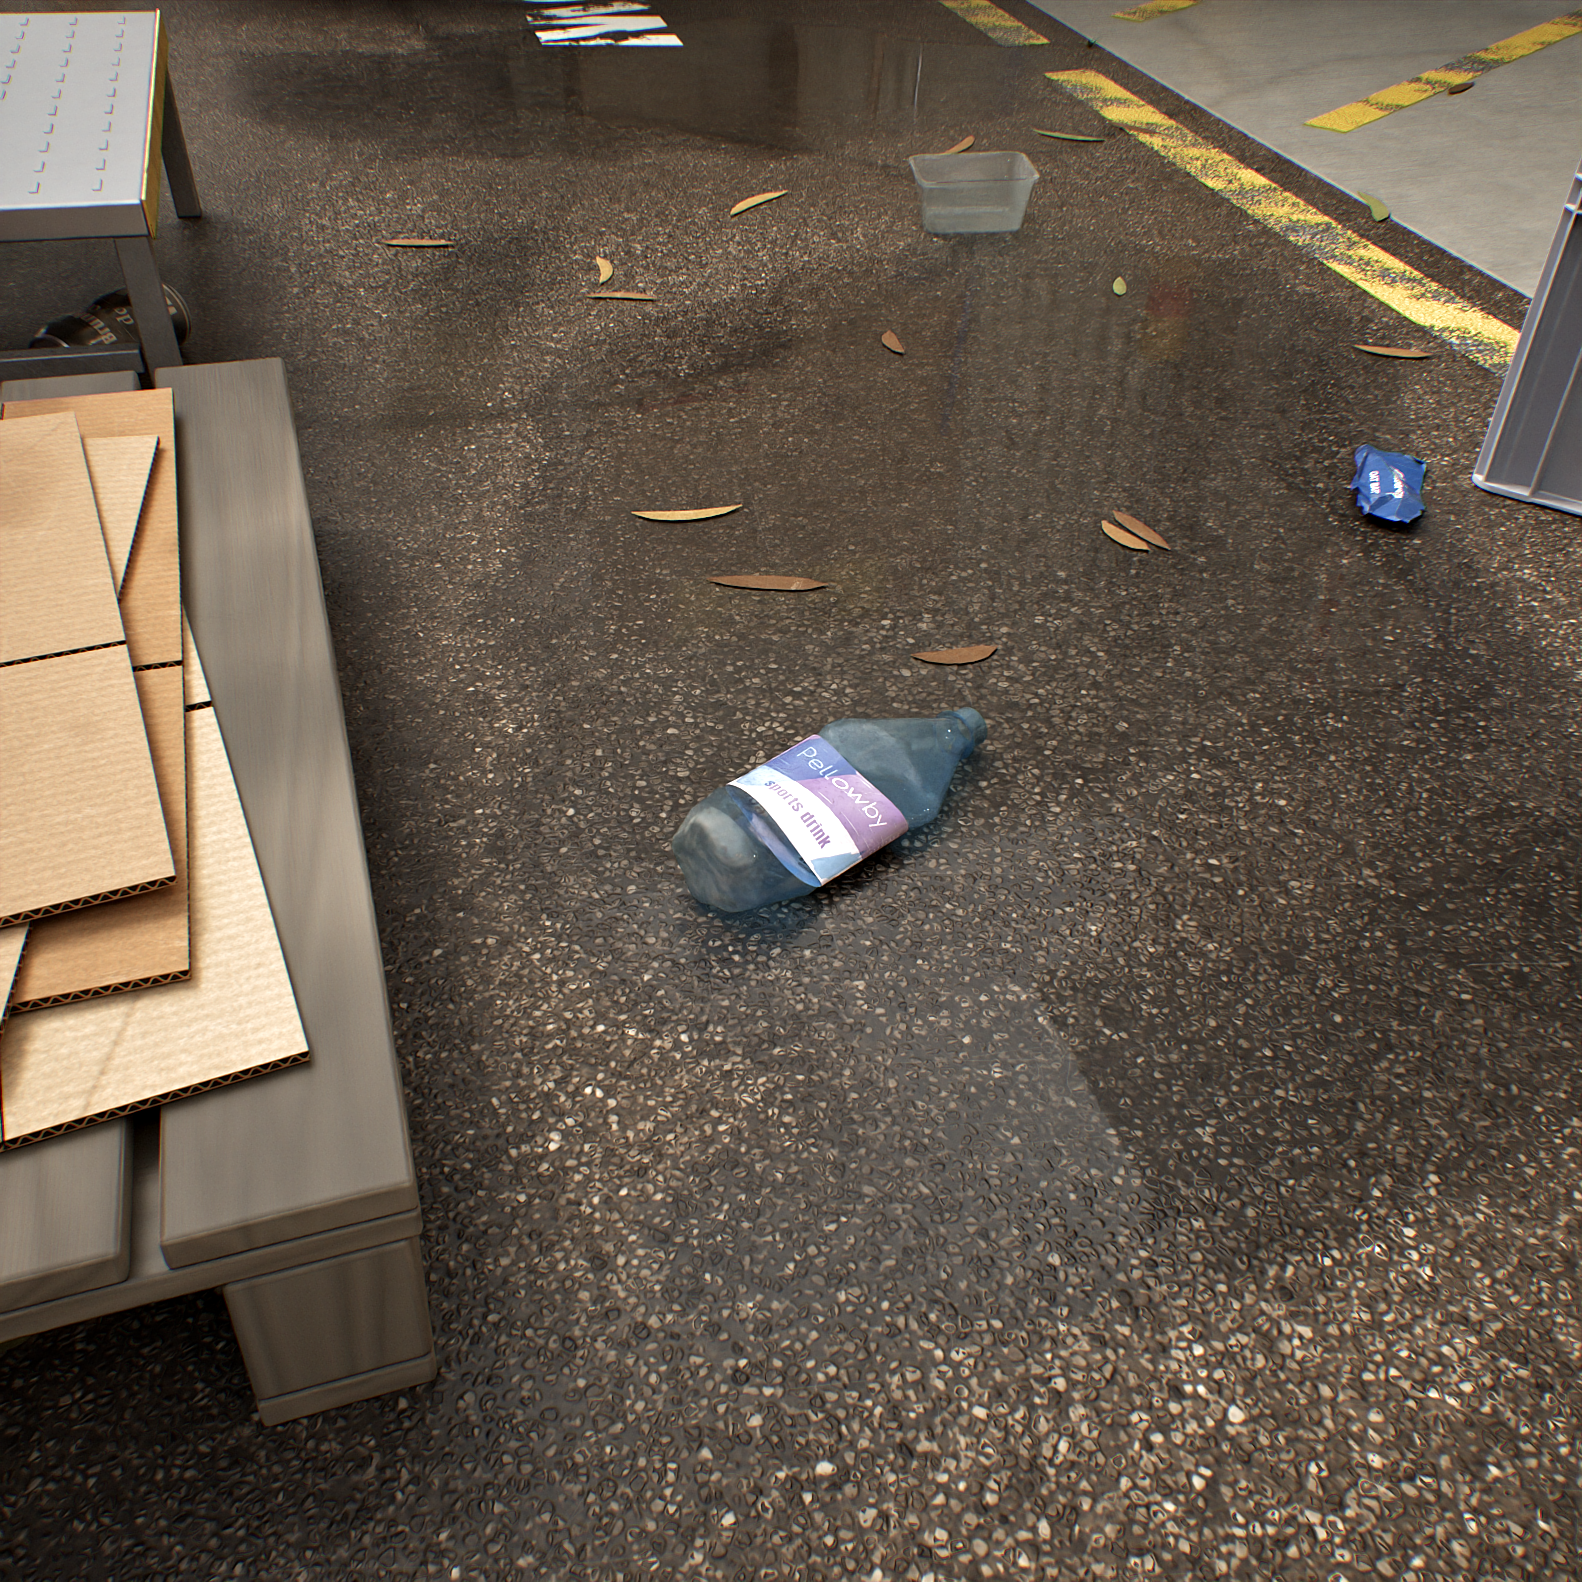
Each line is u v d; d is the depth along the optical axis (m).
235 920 0.710
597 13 2.588
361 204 1.872
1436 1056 0.830
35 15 1.696
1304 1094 0.809
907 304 1.643
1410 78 2.260
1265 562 1.228
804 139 2.081
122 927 0.694
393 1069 0.650
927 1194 0.758
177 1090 0.634
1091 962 0.882
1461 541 1.251
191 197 1.814
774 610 1.174
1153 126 2.111
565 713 1.069
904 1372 0.686
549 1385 0.682
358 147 2.038
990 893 0.927
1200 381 1.490
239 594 0.941
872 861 0.949
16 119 1.421
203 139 2.050
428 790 1.003
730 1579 0.620
